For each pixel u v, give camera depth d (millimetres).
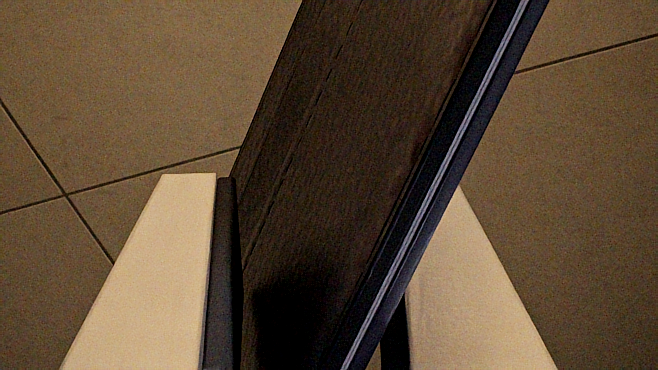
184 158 1458
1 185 1493
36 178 1484
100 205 1505
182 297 155
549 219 1491
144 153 1456
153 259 161
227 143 1442
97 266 1565
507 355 145
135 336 150
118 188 1488
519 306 152
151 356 147
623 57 1351
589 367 1639
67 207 1509
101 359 147
